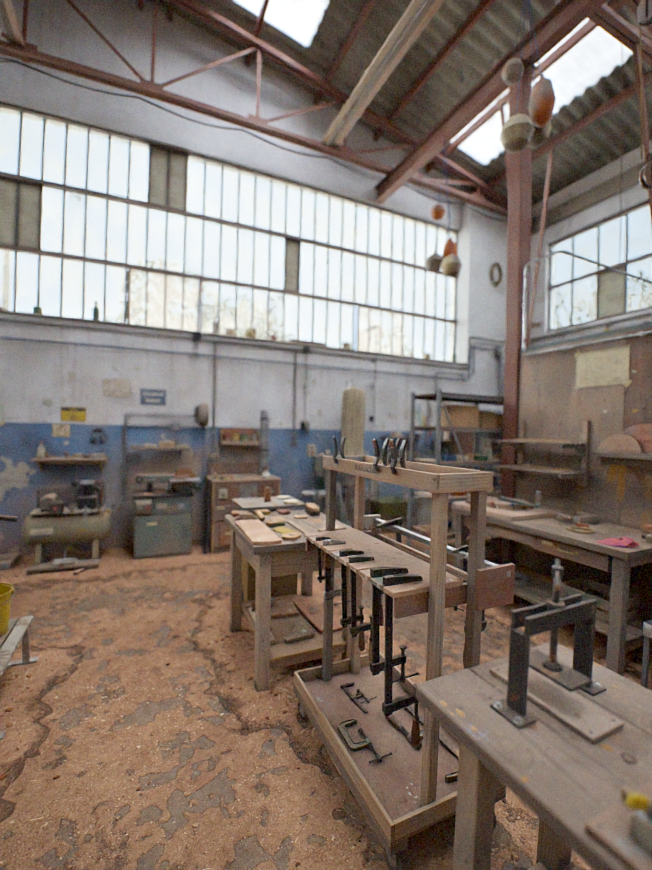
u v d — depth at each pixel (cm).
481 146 614.4
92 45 464.9
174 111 506.9
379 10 454.4
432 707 101.6
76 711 201.6
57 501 414.5
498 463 405.4
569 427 340.0
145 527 438.2
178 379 501.8
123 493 479.6
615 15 352.8
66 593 346.1
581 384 330.3
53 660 243.4
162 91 457.5
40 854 130.3
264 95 555.2
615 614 236.1
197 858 132.2
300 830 143.5
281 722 199.6
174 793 157.1
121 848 134.2
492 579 136.3
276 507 309.0
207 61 521.3
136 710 204.5
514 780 78.2
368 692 197.7
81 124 468.2
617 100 487.0
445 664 253.8
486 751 85.1
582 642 107.1
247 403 539.5
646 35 384.8
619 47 438.9
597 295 618.4
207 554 467.5
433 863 132.3
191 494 457.4
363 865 131.5
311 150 587.7
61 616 303.6
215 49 524.9
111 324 467.4
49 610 312.7
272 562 223.2
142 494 440.5
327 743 166.1
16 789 154.7
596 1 317.0
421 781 133.2
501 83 404.1
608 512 309.6
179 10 499.8
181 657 254.8
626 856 60.3
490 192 679.4
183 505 455.9
